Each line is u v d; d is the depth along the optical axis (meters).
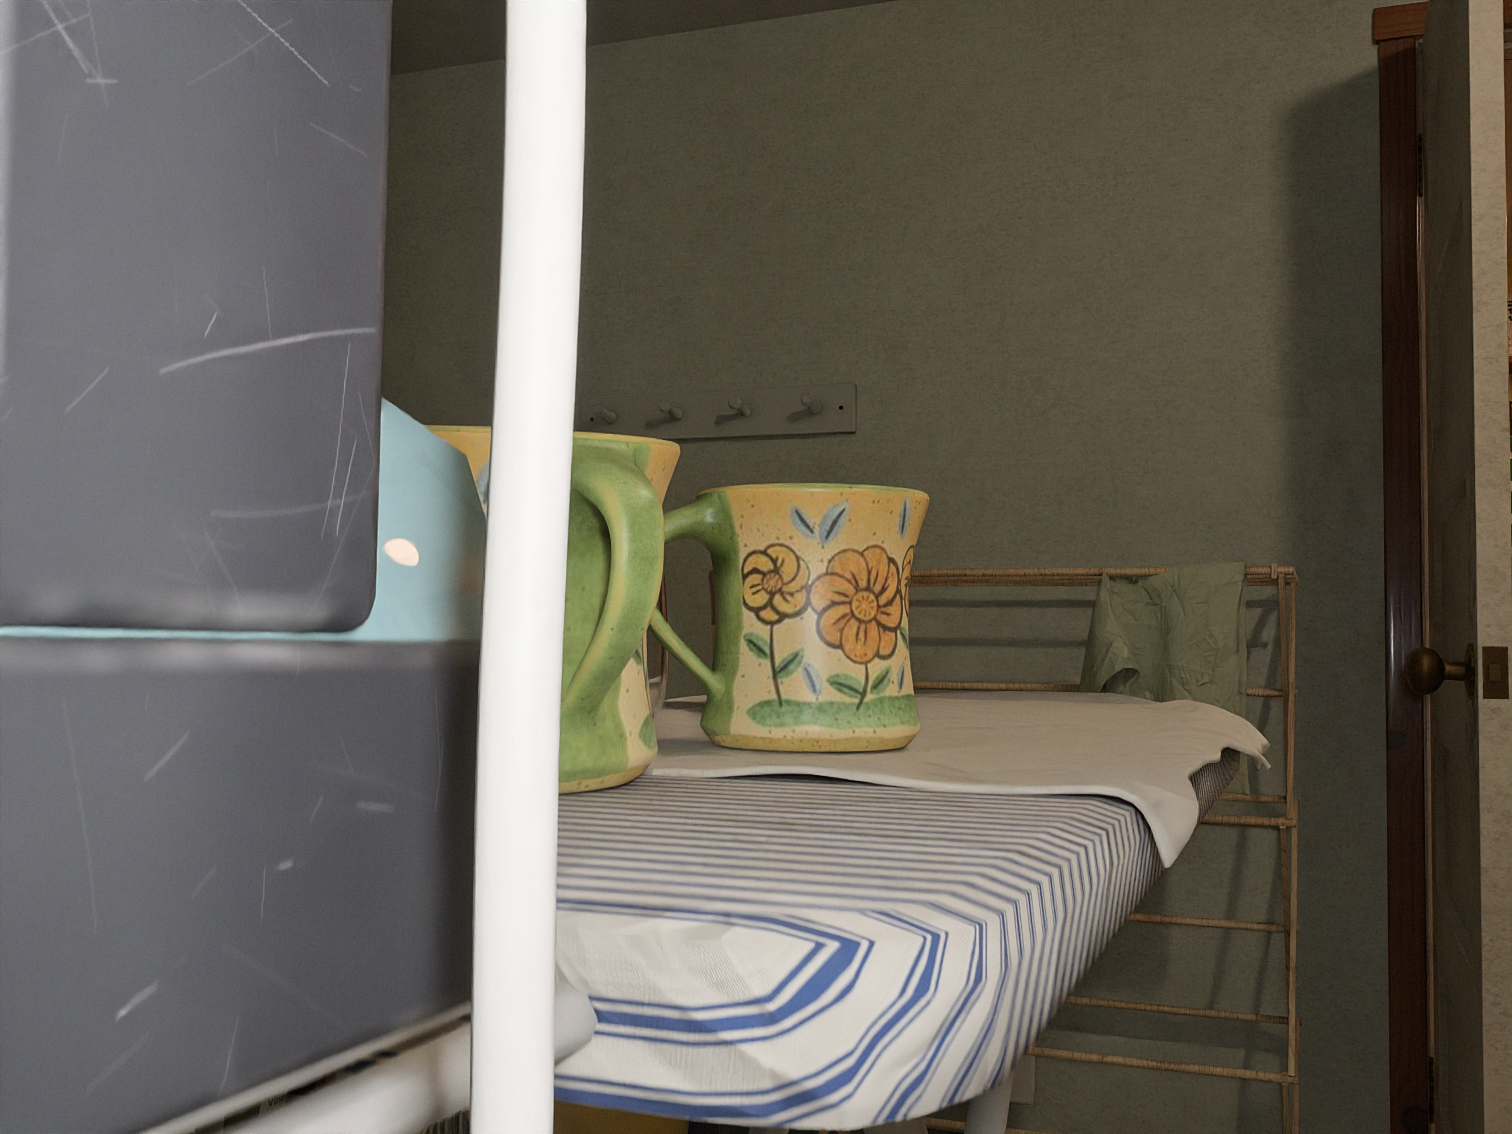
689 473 2.810
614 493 0.359
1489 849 1.567
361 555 0.134
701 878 0.251
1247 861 2.415
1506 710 1.569
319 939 0.128
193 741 0.114
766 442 2.758
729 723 0.530
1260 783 2.415
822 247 2.740
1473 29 1.619
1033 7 2.624
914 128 2.690
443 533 0.154
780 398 2.732
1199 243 2.498
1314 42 2.451
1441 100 2.168
